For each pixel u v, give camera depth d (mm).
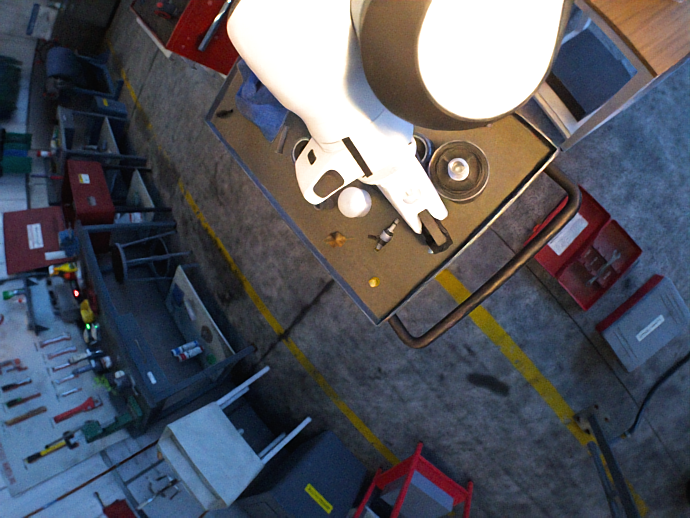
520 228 1109
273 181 601
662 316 768
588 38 640
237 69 615
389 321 508
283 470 1432
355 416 1625
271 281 1778
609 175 901
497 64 85
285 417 1924
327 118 196
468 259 1229
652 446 839
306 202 568
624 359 855
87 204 1564
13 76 1898
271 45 141
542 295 1094
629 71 747
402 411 1472
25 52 2423
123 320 1340
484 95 97
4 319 1046
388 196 273
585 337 1014
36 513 596
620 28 311
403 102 115
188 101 2027
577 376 1038
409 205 279
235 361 1769
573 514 1035
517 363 1169
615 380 949
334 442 1666
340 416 1679
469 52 82
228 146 647
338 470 1503
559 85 745
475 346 1255
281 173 589
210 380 2023
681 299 723
